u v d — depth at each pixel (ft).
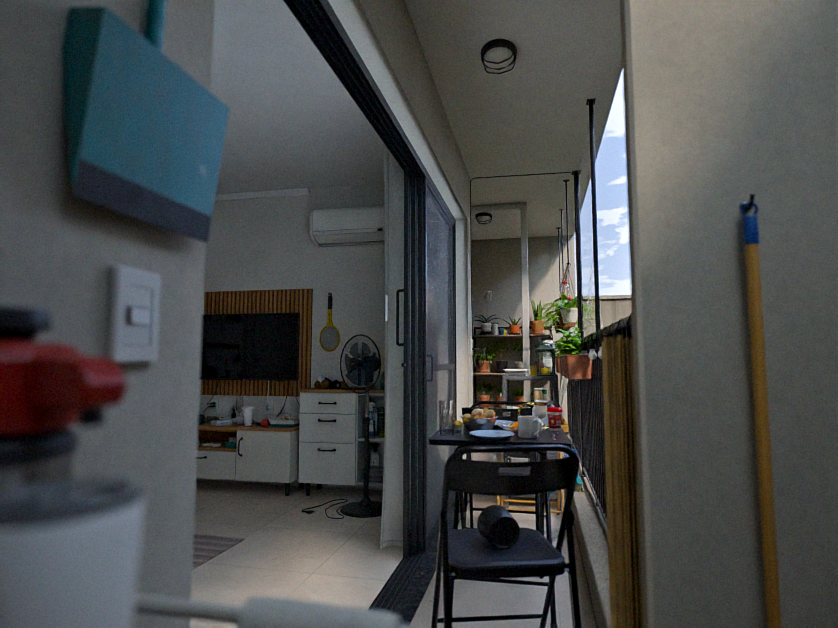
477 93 9.773
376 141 11.915
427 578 8.266
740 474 3.216
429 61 8.729
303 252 15.034
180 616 1.674
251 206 15.541
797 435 3.168
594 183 9.884
